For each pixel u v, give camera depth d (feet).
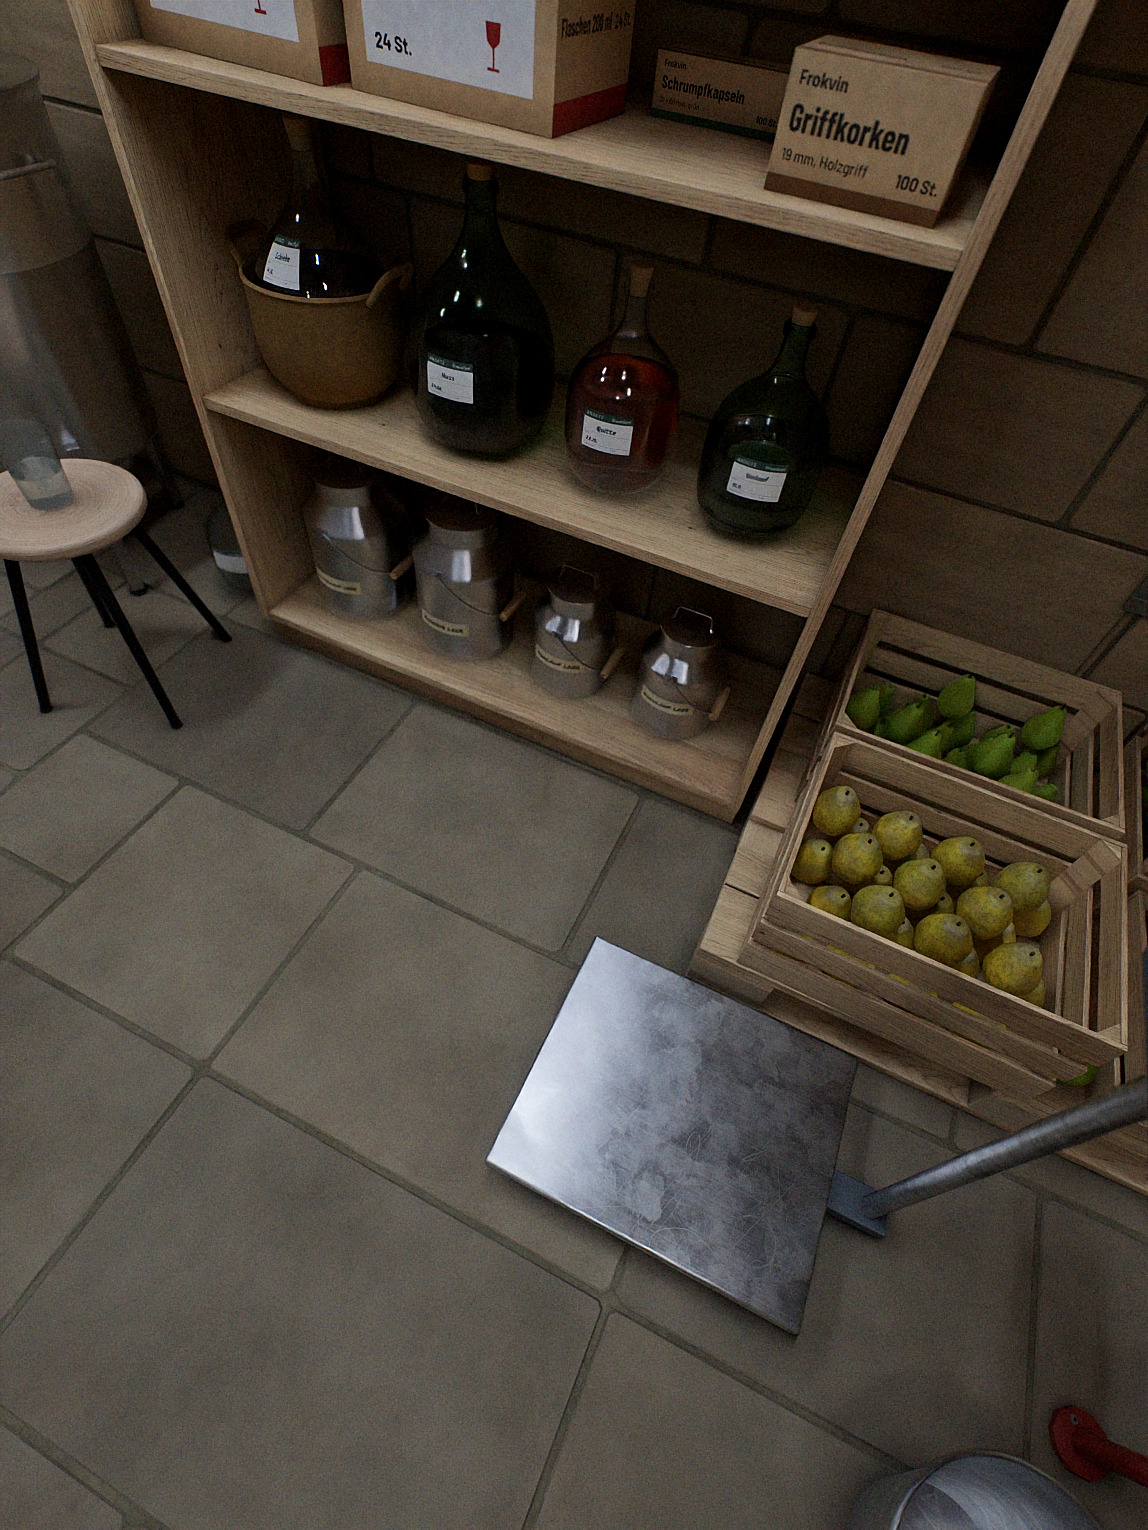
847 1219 3.771
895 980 3.707
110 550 6.731
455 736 5.718
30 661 5.203
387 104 3.136
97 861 4.800
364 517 5.340
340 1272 3.563
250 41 3.254
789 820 4.816
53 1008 4.203
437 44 2.979
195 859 4.868
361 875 4.904
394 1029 4.300
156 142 3.763
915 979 3.596
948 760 4.968
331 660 6.113
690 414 4.924
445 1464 3.179
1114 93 3.169
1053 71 2.192
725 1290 3.433
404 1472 3.152
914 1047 4.031
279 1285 3.512
